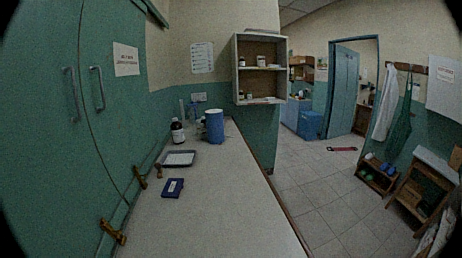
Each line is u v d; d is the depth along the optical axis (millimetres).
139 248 237
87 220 163
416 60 538
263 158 1691
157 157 692
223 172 594
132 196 386
